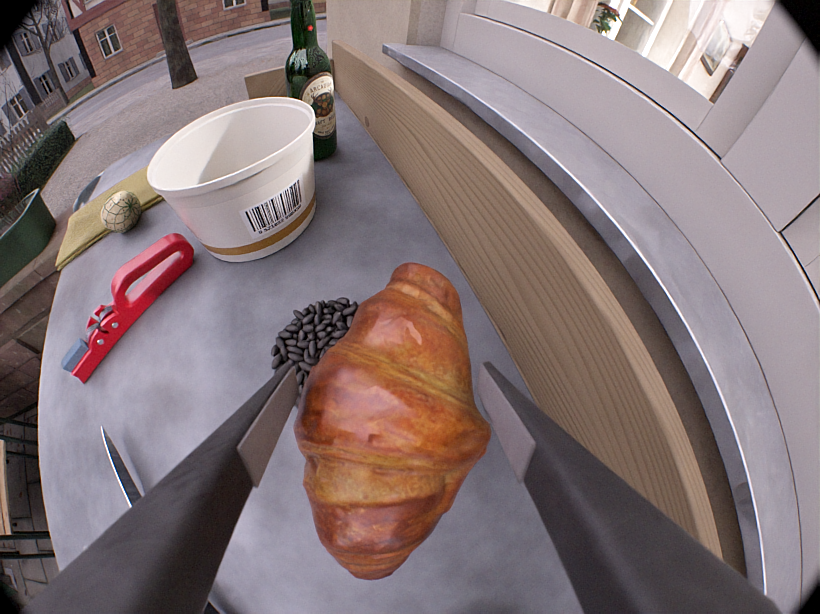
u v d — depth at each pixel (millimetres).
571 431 185
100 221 256
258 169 170
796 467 81
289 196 220
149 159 340
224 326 222
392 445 81
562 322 168
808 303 80
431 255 277
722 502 128
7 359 431
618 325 131
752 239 122
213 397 194
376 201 306
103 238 254
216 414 189
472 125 333
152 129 1999
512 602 142
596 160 220
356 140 367
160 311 220
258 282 246
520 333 217
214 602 118
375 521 81
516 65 280
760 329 130
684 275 162
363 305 121
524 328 210
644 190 214
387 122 307
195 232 209
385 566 87
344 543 81
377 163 342
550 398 202
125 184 295
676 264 166
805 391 84
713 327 143
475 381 224
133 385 185
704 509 84
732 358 132
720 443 117
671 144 164
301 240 272
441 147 225
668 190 188
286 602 131
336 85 451
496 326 250
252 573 137
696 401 164
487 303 251
